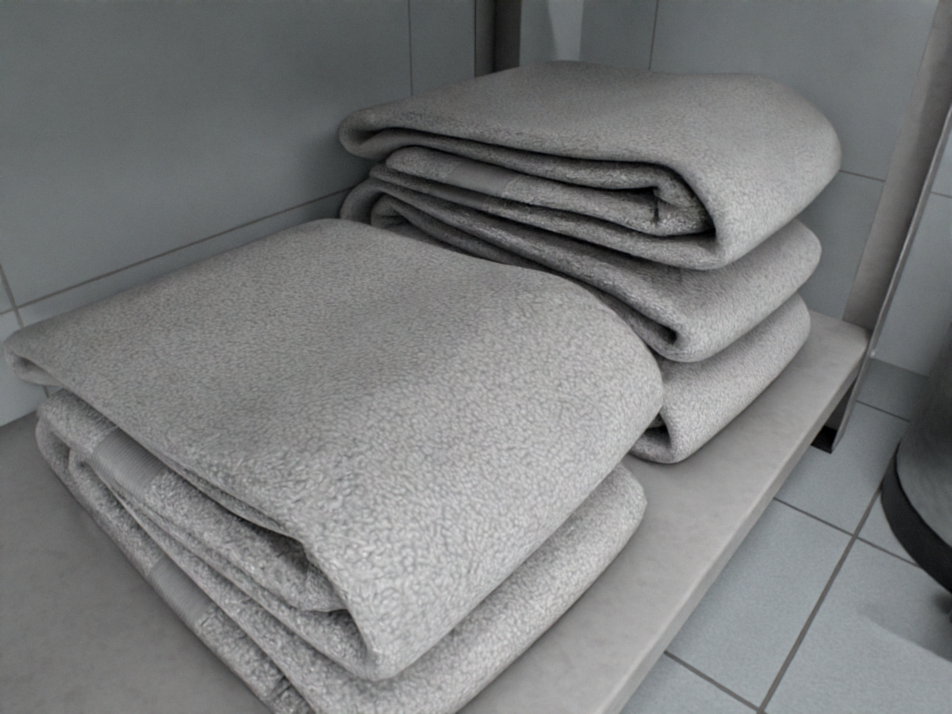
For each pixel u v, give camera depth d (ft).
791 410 1.749
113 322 1.259
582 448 1.089
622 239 1.409
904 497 1.887
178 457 0.962
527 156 1.509
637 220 1.380
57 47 1.483
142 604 1.256
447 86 1.813
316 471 0.891
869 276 2.023
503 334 1.168
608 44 2.849
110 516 1.323
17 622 1.216
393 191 1.776
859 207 2.485
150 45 1.632
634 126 1.388
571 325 1.222
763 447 1.631
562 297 1.265
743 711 1.505
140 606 1.252
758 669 1.590
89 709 1.087
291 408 1.000
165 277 1.421
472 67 2.492
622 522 1.322
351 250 1.524
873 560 1.853
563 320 1.224
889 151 2.348
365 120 1.722
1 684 1.116
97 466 1.147
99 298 1.764
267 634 1.006
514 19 2.436
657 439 1.573
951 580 1.743
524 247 1.560
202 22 1.706
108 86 1.594
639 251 1.394
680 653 1.626
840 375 1.878
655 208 1.398
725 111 1.512
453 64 2.416
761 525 1.960
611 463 1.141
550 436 1.072
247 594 1.048
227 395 1.078
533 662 1.172
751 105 1.592
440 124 1.576
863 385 2.523
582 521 1.285
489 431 1.032
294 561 0.947
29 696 1.101
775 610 1.724
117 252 1.757
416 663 1.021
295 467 0.898
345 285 1.403
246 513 0.948
